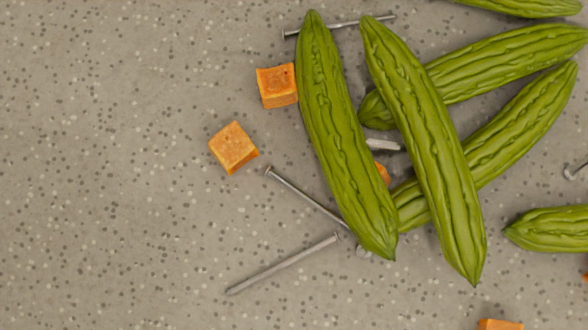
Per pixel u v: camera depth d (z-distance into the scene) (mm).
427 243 570
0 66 599
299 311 561
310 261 568
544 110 554
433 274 565
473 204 514
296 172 581
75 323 560
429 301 562
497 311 560
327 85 546
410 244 570
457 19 604
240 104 591
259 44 601
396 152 583
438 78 557
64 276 566
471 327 558
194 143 586
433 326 558
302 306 562
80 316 561
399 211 546
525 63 563
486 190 577
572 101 590
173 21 605
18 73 598
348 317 560
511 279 564
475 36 601
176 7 607
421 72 531
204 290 564
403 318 559
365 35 548
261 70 570
